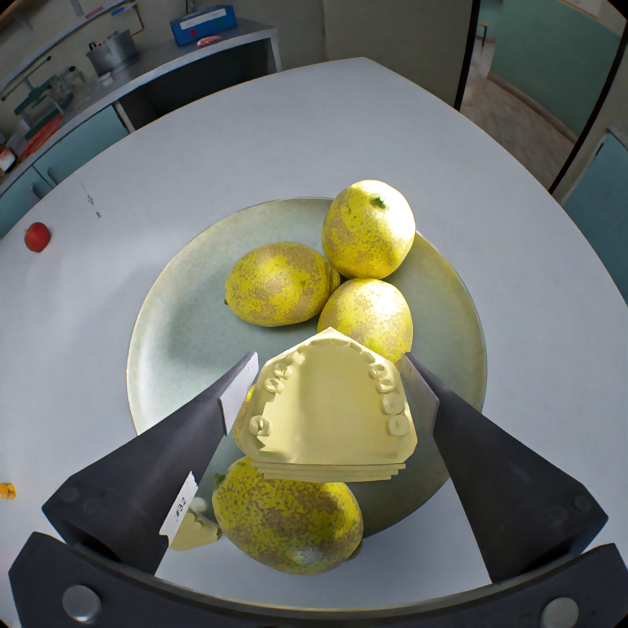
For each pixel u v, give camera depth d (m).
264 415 0.112
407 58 1.017
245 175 0.407
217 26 0.574
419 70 1.093
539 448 0.228
